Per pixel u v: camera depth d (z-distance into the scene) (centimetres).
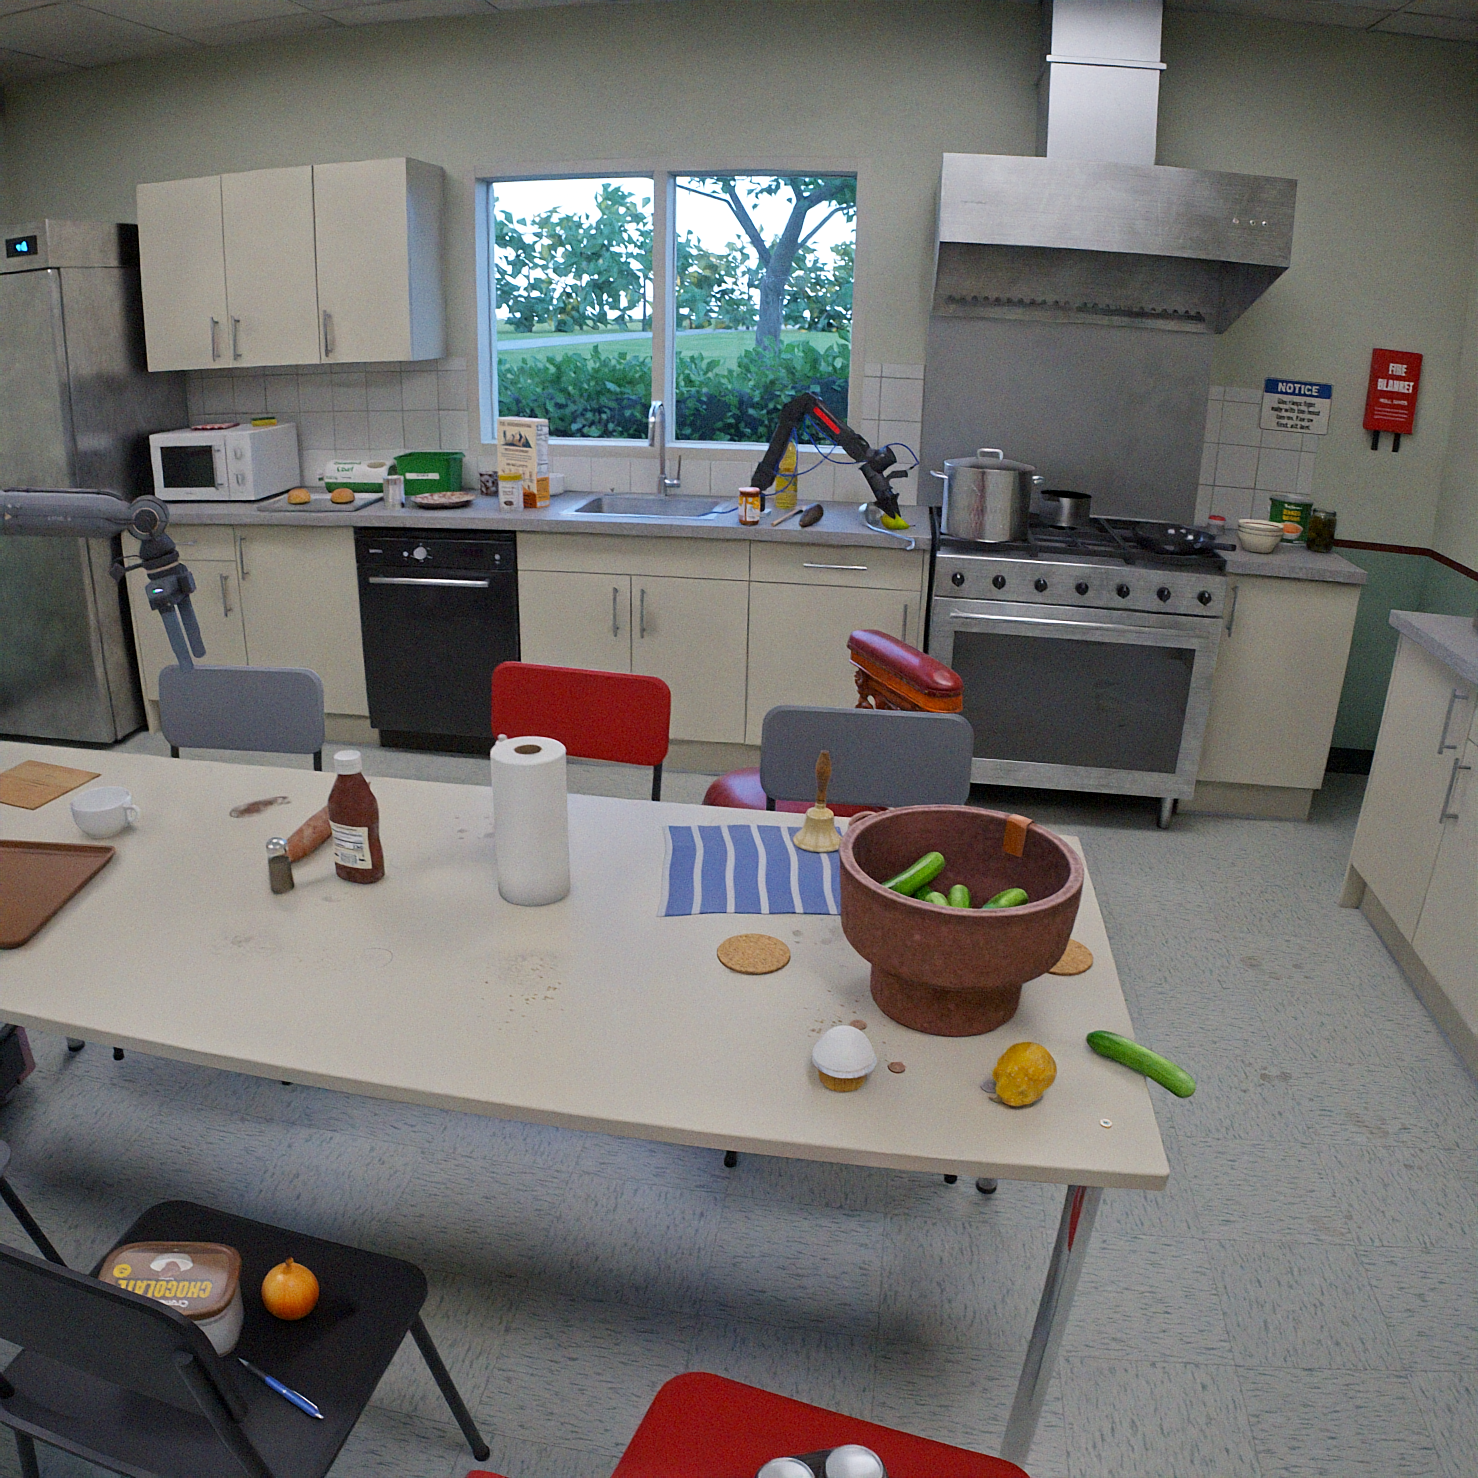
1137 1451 154.7
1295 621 341.6
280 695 252.0
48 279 350.8
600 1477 152.8
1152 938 300.1
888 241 376.9
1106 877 333.7
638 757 251.0
